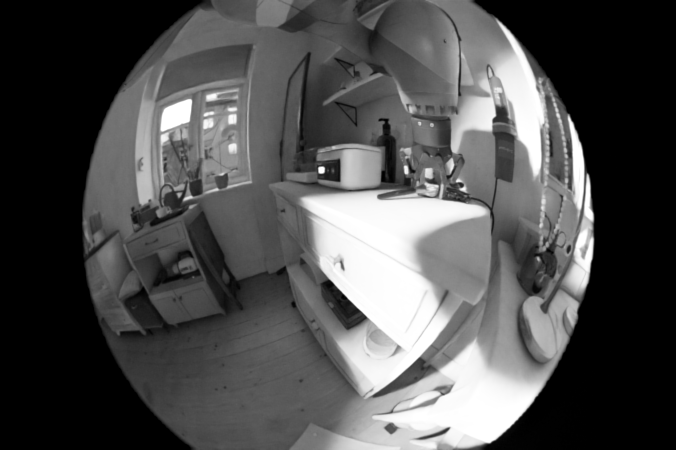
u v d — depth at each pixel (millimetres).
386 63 128
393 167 461
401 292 149
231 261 1128
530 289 80
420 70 102
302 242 405
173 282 543
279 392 423
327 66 664
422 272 106
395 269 151
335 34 90
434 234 130
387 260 159
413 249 111
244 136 1065
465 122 270
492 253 294
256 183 1040
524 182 162
